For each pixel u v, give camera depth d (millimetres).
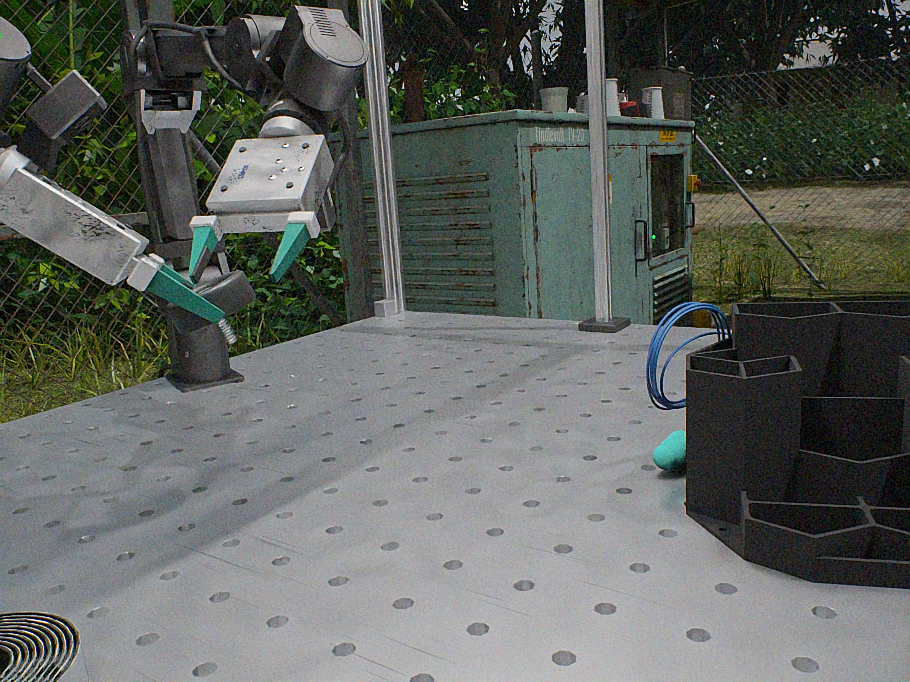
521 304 2363
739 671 353
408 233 2561
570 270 2588
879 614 387
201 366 950
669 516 516
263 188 597
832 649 363
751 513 467
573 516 527
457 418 761
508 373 918
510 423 737
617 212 2886
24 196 451
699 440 499
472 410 783
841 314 515
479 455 656
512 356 1001
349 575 469
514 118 2222
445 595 439
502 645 388
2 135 468
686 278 3620
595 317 1160
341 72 618
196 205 949
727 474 488
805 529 459
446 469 630
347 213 2702
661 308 3325
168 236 932
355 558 490
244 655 394
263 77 682
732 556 458
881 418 488
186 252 926
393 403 828
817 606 400
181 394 928
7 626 388
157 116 911
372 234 2655
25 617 396
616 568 454
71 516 585
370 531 527
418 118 2714
